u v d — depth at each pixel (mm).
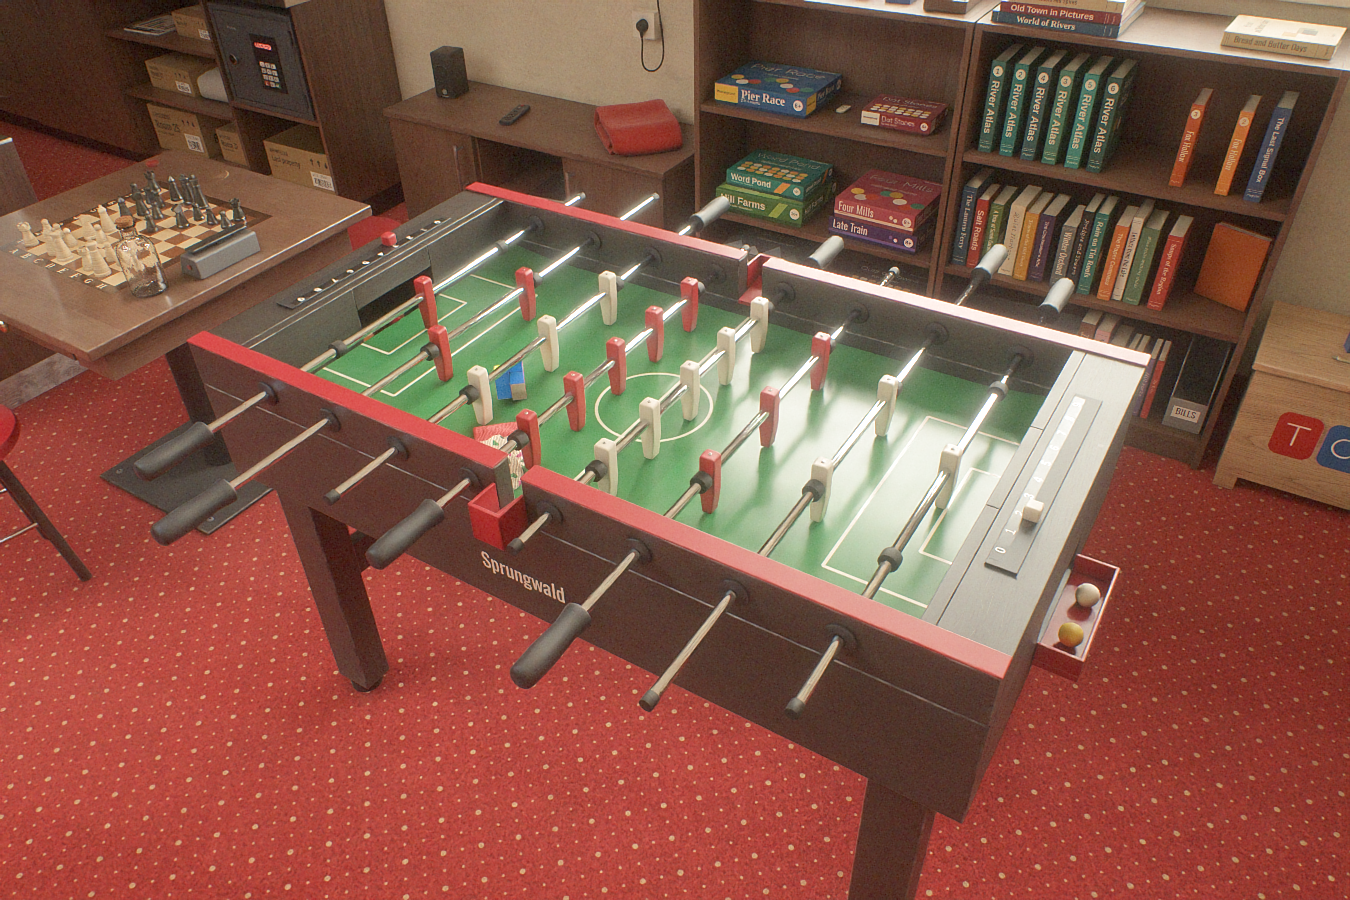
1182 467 2780
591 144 3307
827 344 1682
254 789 2060
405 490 1584
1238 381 2896
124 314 2166
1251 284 2569
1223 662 2245
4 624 2441
